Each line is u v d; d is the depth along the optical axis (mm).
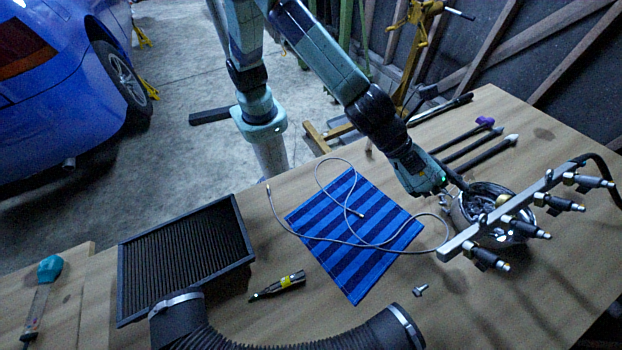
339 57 370
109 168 1809
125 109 1552
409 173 408
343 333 374
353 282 464
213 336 321
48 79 1052
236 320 433
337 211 565
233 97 2336
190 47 3111
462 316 422
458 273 467
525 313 420
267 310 441
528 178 601
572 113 1125
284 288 464
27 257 1385
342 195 592
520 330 404
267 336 416
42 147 1147
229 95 2361
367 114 371
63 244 1429
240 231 476
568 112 1137
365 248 505
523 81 1257
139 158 1862
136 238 473
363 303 442
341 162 661
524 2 1116
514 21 1182
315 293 456
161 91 2465
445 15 1455
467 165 617
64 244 1428
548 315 416
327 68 377
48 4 1171
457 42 1494
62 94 1107
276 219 559
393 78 2062
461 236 349
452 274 467
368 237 520
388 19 1933
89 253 588
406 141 394
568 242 495
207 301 455
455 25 1460
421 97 383
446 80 1660
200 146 1918
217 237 487
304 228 541
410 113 392
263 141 933
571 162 425
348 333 361
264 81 778
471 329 409
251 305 447
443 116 766
